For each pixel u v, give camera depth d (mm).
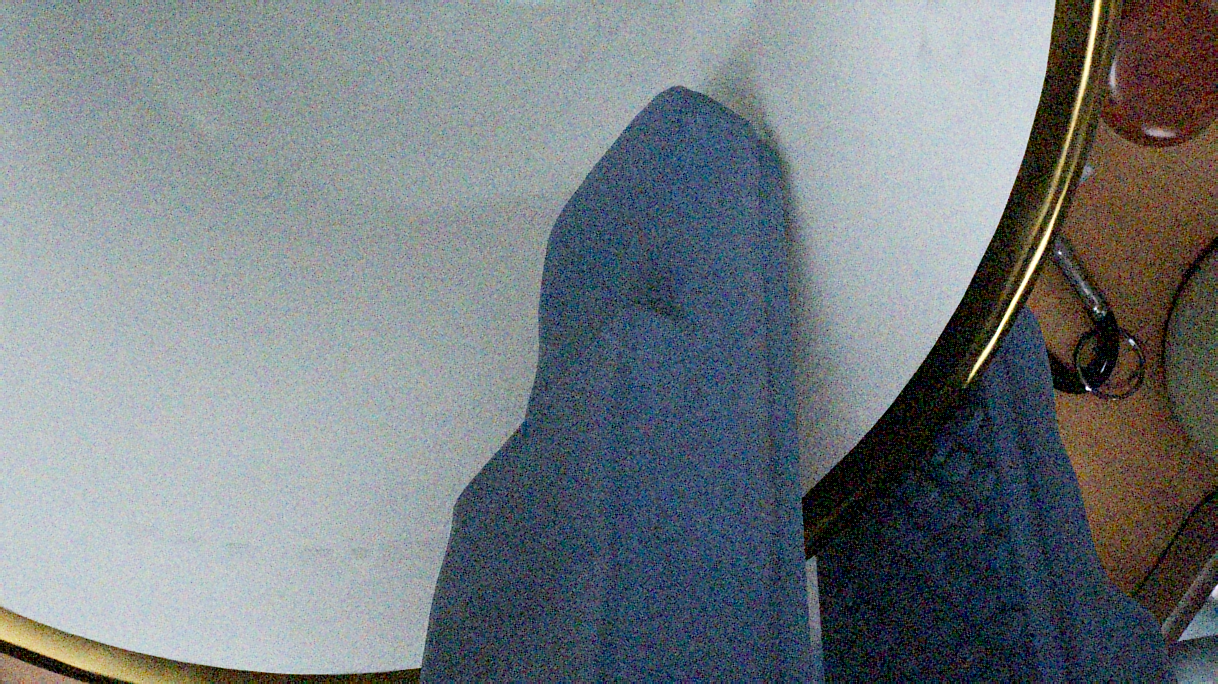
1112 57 148
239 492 189
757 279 149
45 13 216
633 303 136
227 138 229
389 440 191
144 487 189
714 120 166
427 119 252
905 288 161
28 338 194
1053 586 146
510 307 198
